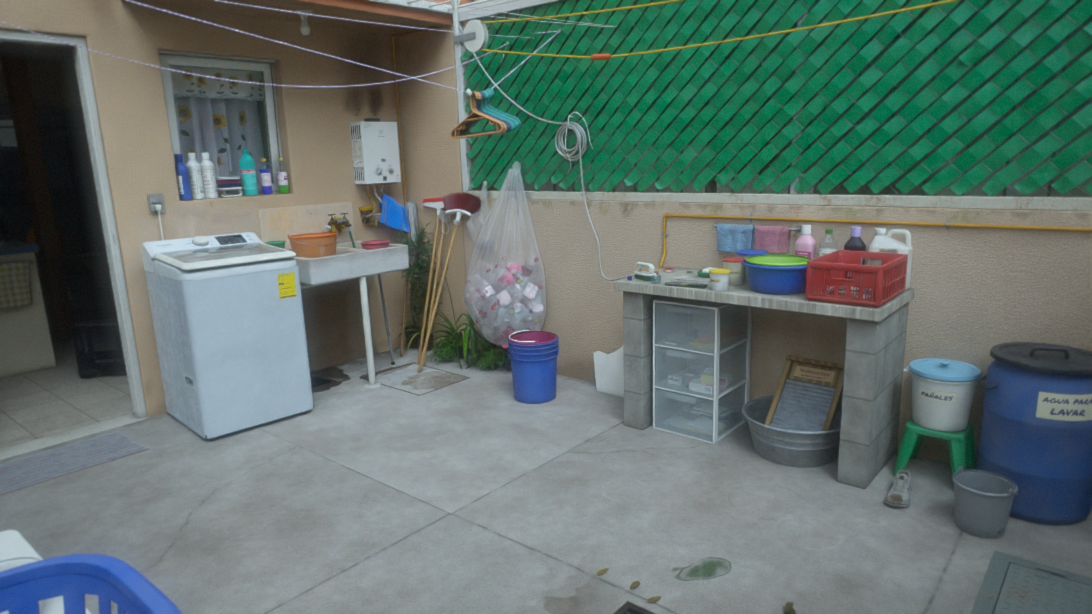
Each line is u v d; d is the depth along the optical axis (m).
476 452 3.479
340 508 2.960
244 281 3.704
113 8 3.731
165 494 3.136
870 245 3.146
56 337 6.109
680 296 3.332
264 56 4.388
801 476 3.118
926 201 3.069
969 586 2.310
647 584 2.374
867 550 2.533
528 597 2.324
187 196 4.127
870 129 3.176
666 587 2.354
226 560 2.597
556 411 4.002
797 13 3.286
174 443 3.711
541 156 4.456
